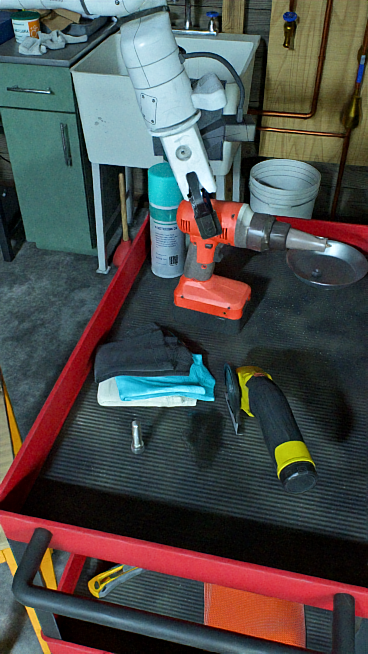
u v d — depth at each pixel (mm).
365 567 649
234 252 1138
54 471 746
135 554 631
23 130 2241
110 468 750
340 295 1033
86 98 2033
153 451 771
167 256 1041
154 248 1043
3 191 2870
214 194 2957
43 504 709
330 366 895
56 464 754
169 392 818
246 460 760
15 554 707
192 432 794
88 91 2013
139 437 751
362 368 891
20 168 2354
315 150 2586
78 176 2318
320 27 2269
